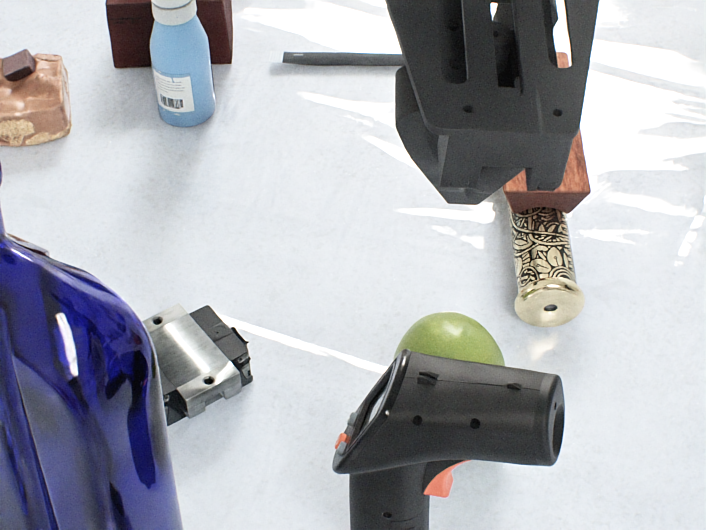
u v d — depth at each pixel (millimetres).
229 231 1072
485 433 765
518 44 517
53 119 1125
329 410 972
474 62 510
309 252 1057
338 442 819
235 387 965
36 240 1073
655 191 1081
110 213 1087
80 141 1135
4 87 1135
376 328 1013
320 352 1002
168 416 963
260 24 1210
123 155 1123
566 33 1191
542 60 513
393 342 1005
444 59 530
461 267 1043
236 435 963
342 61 1169
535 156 505
